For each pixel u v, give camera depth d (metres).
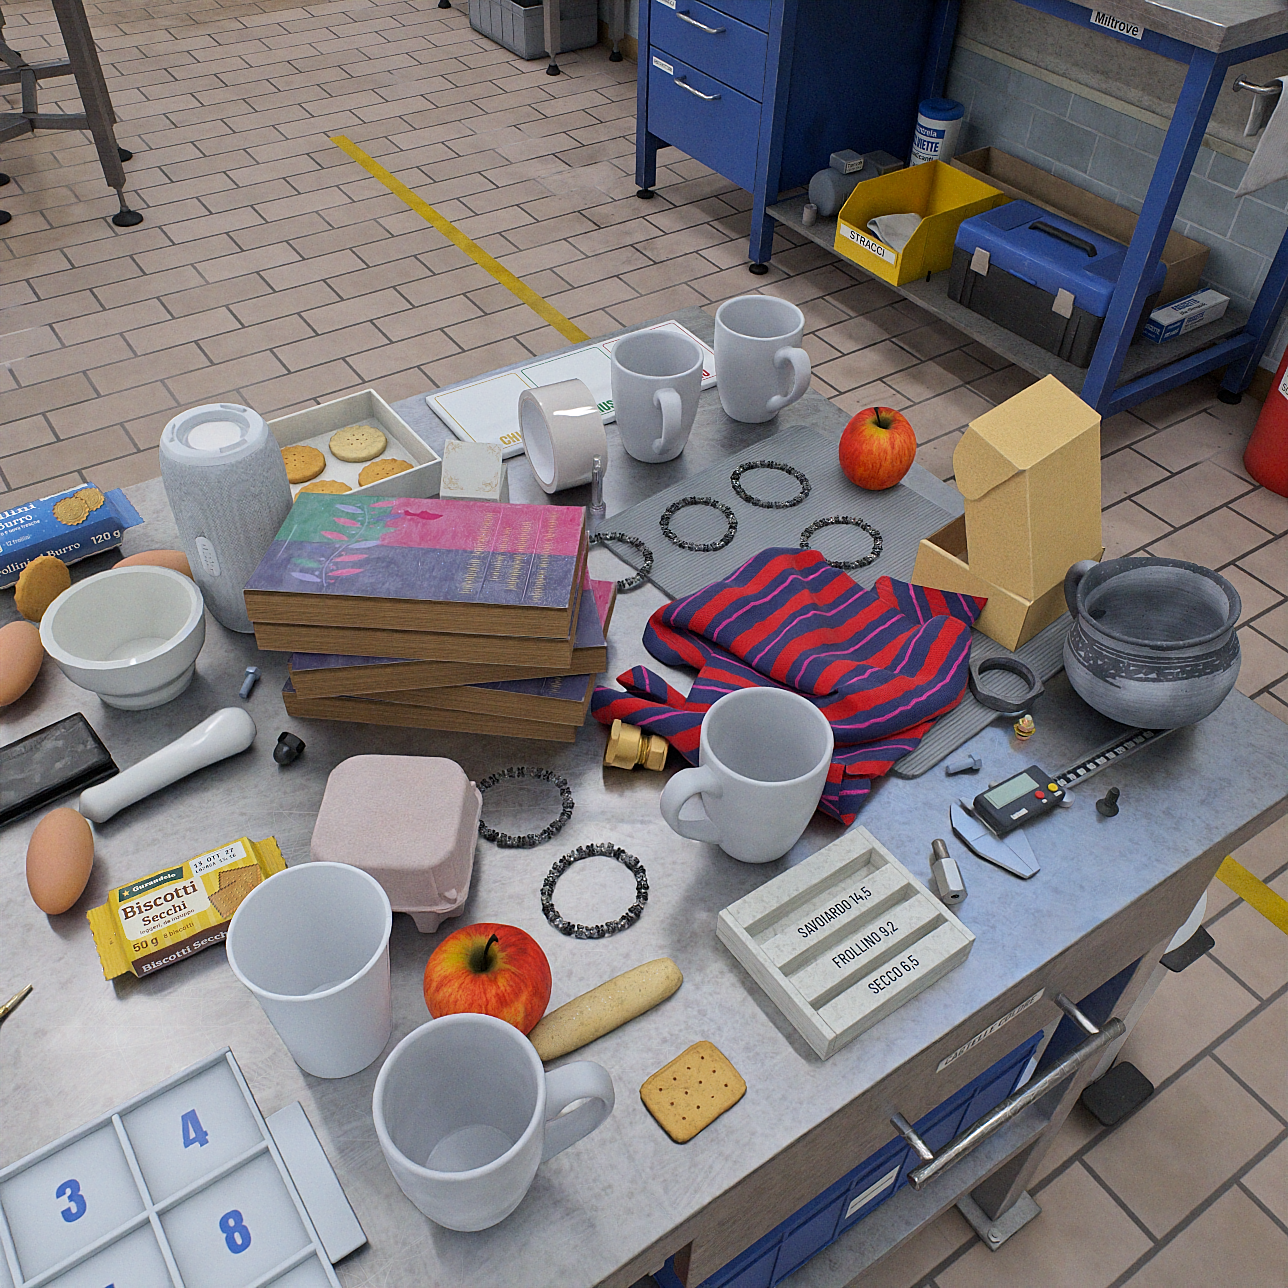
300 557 0.841
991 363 2.902
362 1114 0.686
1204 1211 1.494
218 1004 0.733
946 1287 1.423
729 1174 0.667
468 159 3.680
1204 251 2.692
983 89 3.114
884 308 3.083
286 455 1.117
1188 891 0.912
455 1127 0.672
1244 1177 1.525
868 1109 0.730
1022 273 2.550
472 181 3.569
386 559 0.843
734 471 1.121
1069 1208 1.491
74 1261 0.621
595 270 3.196
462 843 0.750
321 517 0.886
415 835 0.737
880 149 3.241
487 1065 0.647
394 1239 0.639
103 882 0.794
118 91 3.979
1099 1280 1.434
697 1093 0.694
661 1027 0.728
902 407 2.758
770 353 1.122
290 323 2.963
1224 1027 1.669
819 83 2.990
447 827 0.742
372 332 2.943
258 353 2.861
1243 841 0.878
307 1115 0.685
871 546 1.053
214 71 4.131
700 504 1.091
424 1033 0.615
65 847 0.769
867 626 0.971
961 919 0.787
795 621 0.943
